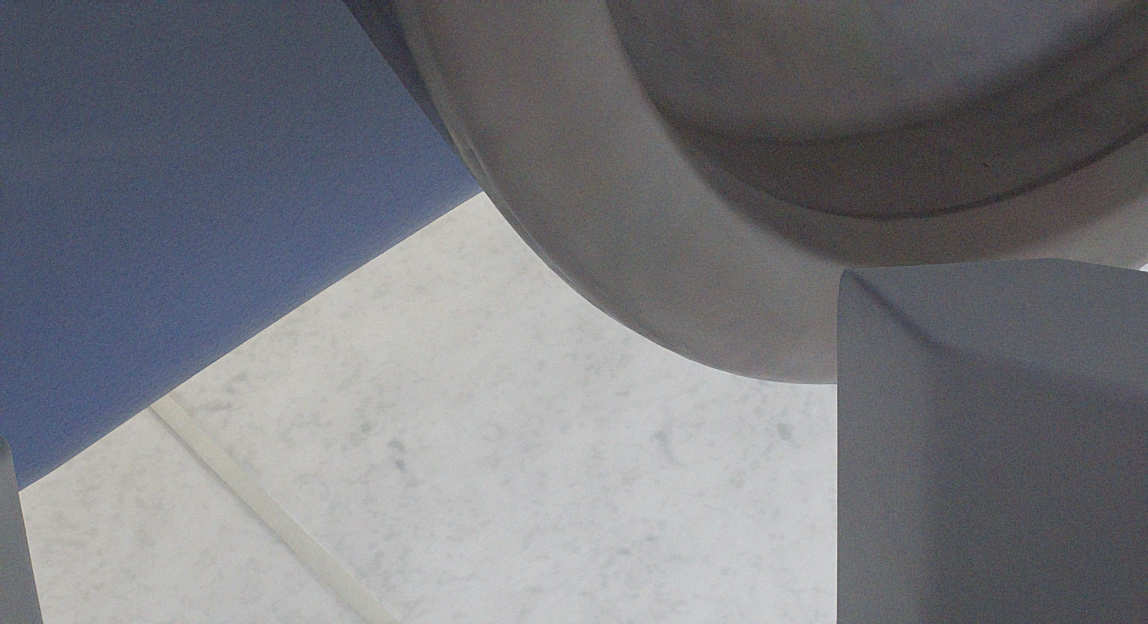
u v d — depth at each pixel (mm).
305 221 281
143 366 273
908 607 88
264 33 253
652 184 147
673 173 149
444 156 295
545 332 434
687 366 428
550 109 133
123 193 251
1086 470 71
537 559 394
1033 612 76
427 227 455
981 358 76
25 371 256
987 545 78
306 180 277
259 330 293
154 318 269
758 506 403
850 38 228
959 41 238
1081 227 219
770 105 211
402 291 442
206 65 249
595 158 139
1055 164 227
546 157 136
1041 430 73
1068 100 237
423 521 400
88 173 244
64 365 261
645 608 387
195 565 392
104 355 266
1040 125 232
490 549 396
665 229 152
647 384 425
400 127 284
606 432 416
